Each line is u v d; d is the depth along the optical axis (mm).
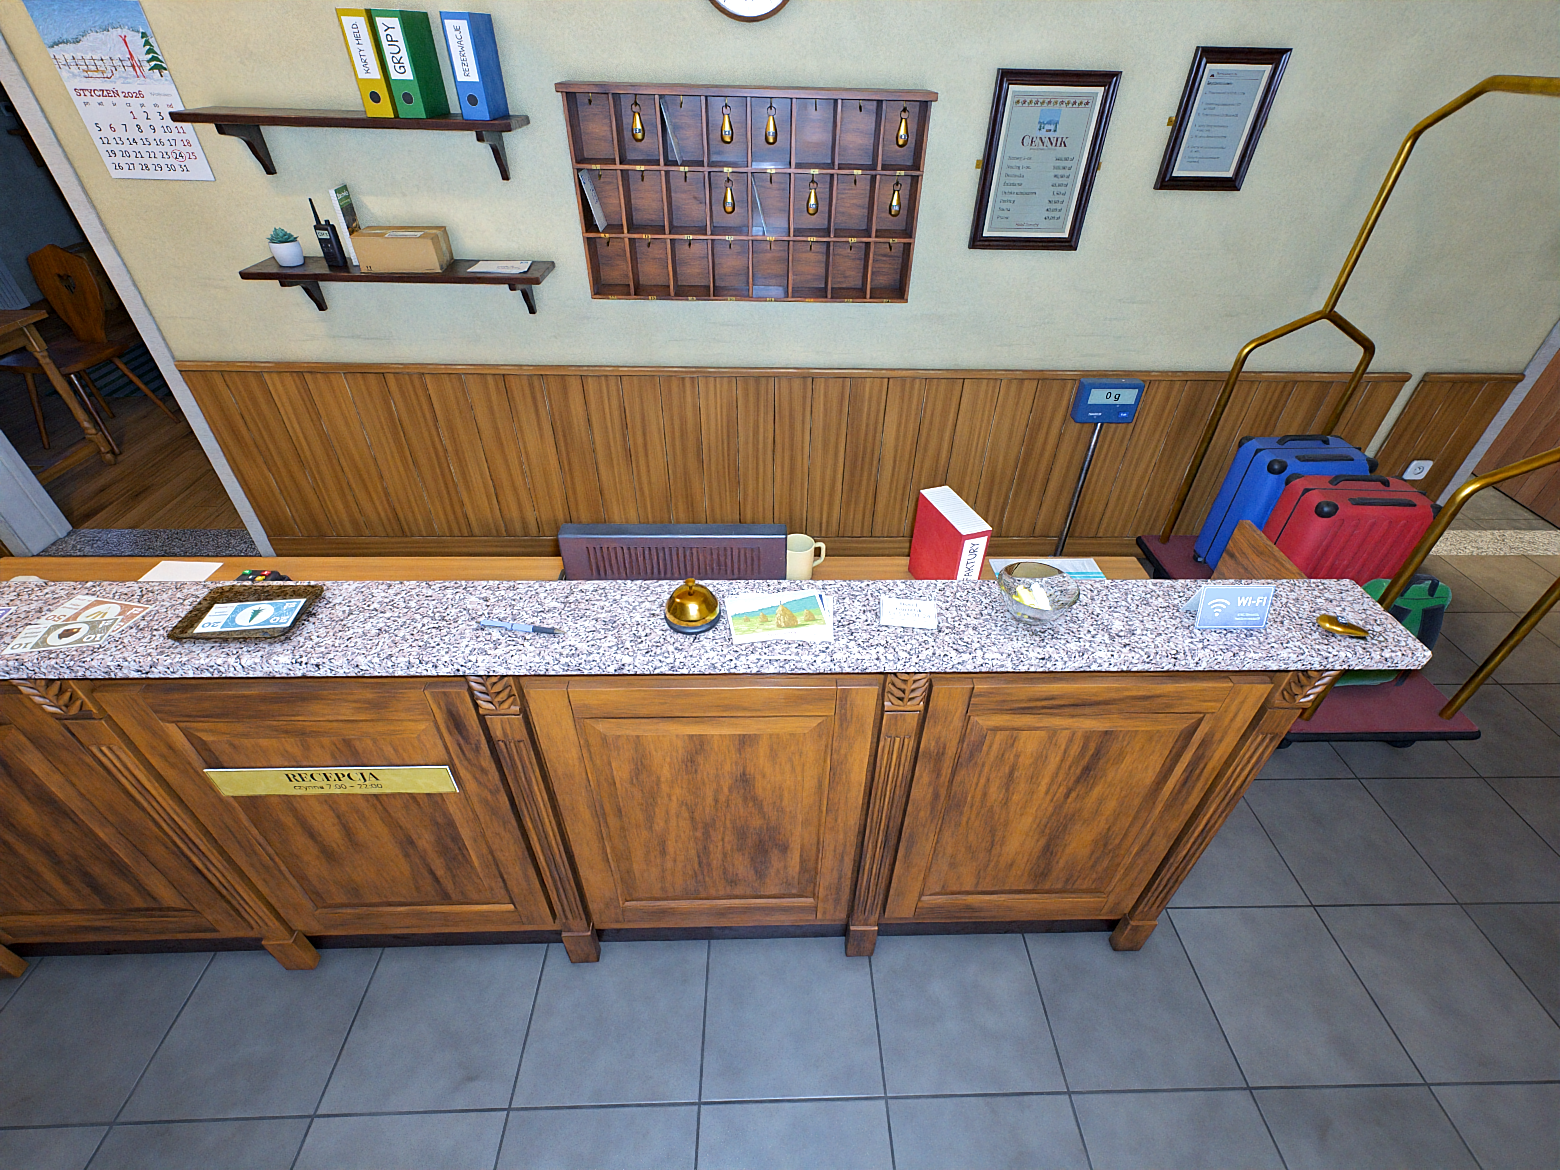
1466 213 2318
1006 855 1500
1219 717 1239
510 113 2068
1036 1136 1465
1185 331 2528
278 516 2863
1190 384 2633
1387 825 2072
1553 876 1957
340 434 2652
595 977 1690
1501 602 2928
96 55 1958
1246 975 1728
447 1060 1549
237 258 2286
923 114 2021
